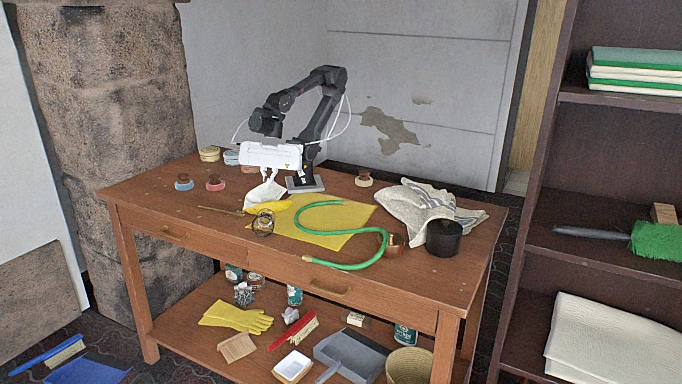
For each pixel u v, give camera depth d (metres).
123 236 1.584
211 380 1.782
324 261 1.117
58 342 1.962
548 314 1.383
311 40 3.443
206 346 1.721
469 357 1.659
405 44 3.345
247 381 1.570
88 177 1.735
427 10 3.178
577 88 0.917
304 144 1.477
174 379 1.784
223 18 2.571
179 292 2.077
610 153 1.229
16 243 1.813
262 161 1.374
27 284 1.863
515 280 1.086
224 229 1.290
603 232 1.035
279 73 3.164
